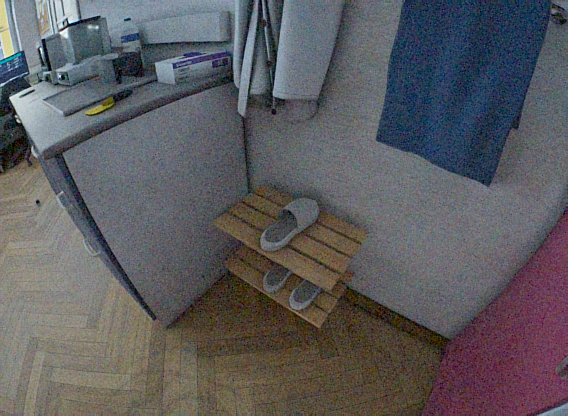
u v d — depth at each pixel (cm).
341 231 88.1
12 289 107.6
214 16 71.8
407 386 84.9
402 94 50.2
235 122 91.8
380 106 64.8
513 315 50.5
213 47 86.0
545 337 32.9
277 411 80.7
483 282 70.5
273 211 95.4
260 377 90.5
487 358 52.3
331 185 89.8
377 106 65.3
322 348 99.4
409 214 76.7
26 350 84.0
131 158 64.3
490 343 55.3
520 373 34.8
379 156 73.0
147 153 67.9
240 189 110.8
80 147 51.3
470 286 74.4
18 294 106.0
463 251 70.5
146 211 75.3
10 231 142.6
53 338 92.2
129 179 66.3
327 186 91.1
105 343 95.3
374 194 81.0
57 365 83.0
